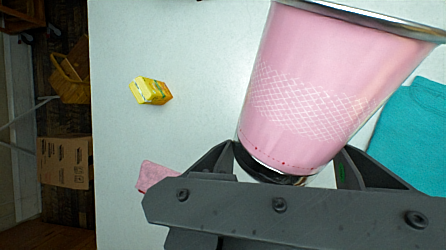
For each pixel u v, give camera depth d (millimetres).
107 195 625
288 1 78
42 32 1892
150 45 562
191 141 538
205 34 515
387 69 75
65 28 1810
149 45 563
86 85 1374
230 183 82
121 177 607
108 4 596
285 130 101
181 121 544
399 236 57
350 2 423
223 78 507
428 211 60
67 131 1851
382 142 402
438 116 382
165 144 560
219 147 146
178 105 545
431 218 59
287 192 74
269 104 101
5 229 1734
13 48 1817
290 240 63
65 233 1647
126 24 581
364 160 114
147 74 568
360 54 73
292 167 112
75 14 1771
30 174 1911
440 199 62
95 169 634
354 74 77
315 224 64
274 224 67
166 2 543
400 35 67
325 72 80
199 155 533
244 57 490
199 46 521
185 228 73
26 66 1909
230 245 87
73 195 1860
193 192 83
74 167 1447
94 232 1644
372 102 86
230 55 499
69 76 1348
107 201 626
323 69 80
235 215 72
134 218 599
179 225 74
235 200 76
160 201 84
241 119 128
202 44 519
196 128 532
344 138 100
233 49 497
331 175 446
